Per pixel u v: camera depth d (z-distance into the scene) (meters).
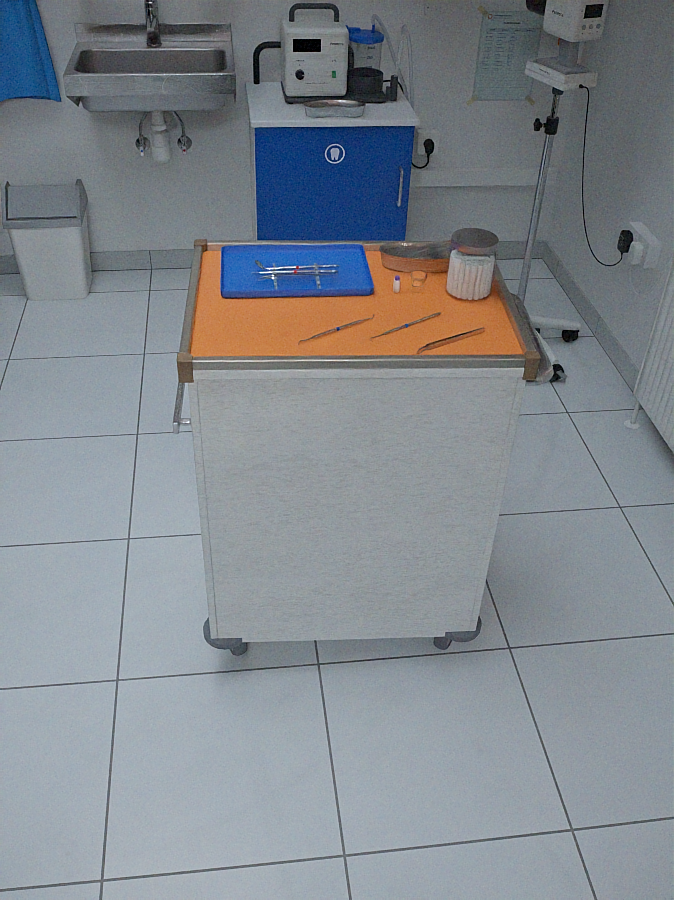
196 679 1.947
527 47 3.114
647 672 2.001
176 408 1.585
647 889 1.608
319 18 2.830
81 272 3.190
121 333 3.079
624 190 2.887
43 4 2.834
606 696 1.946
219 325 1.529
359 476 1.600
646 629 2.101
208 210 3.349
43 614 2.076
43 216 3.044
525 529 2.362
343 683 1.952
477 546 1.734
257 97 2.909
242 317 1.553
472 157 3.349
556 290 3.437
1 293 3.277
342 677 1.964
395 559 1.742
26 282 3.184
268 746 1.821
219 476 1.579
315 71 2.801
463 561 1.758
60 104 3.037
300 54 2.762
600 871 1.633
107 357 2.956
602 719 1.898
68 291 3.229
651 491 2.503
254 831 1.675
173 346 3.023
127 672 1.955
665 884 1.616
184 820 1.687
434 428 1.541
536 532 2.354
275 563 1.728
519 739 1.853
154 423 2.677
